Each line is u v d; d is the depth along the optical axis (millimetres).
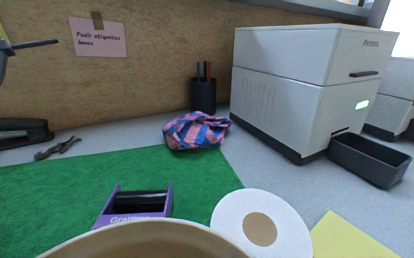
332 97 300
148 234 117
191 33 508
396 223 239
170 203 231
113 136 414
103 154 344
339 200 270
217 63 583
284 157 364
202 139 341
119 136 415
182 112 560
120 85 467
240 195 192
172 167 316
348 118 362
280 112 353
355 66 300
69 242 100
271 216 174
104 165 314
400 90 402
